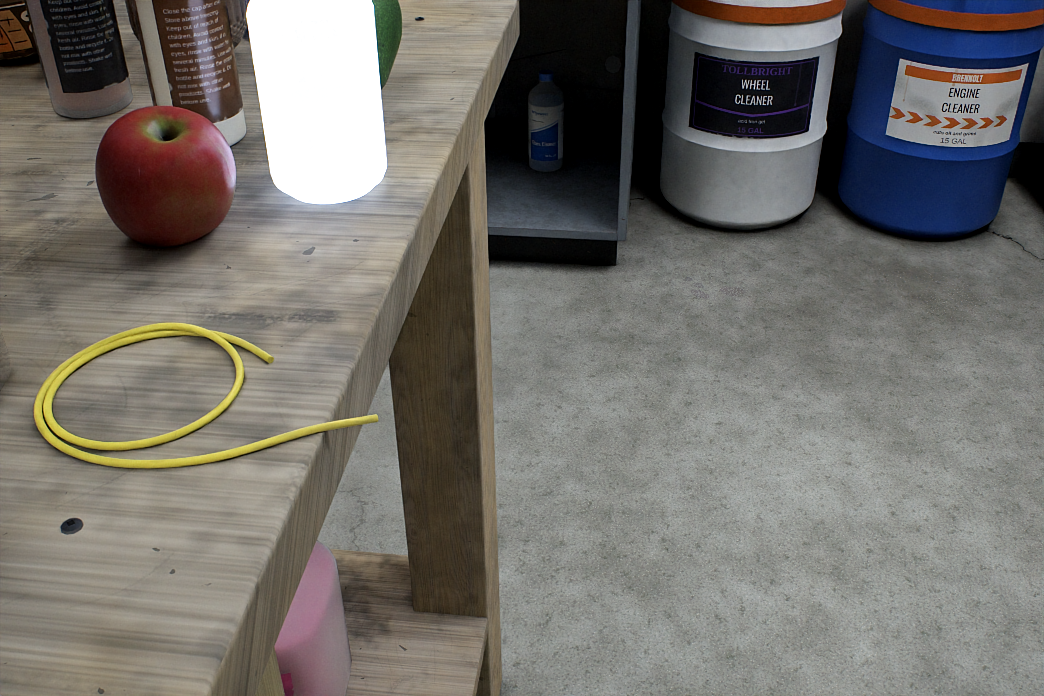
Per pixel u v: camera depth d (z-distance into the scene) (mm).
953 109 2216
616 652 1435
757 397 1919
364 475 1752
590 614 1493
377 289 500
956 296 2207
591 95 2724
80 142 658
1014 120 2272
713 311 2170
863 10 2516
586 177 2468
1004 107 2225
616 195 2385
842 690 1376
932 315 2146
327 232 550
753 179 2366
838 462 1763
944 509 1662
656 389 1944
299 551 385
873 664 1410
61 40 659
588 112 2751
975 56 2144
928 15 2138
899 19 2194
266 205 578
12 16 756
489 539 1175
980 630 1455
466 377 1014
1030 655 1417
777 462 1765
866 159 2394
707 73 2273
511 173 2492
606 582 1544
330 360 450
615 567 1569
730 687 1383
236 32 751
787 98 2263
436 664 1149
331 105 540
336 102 540
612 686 1388
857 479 1726
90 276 514
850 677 1393
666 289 2246
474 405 1032
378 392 1948
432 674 1138
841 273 2294
